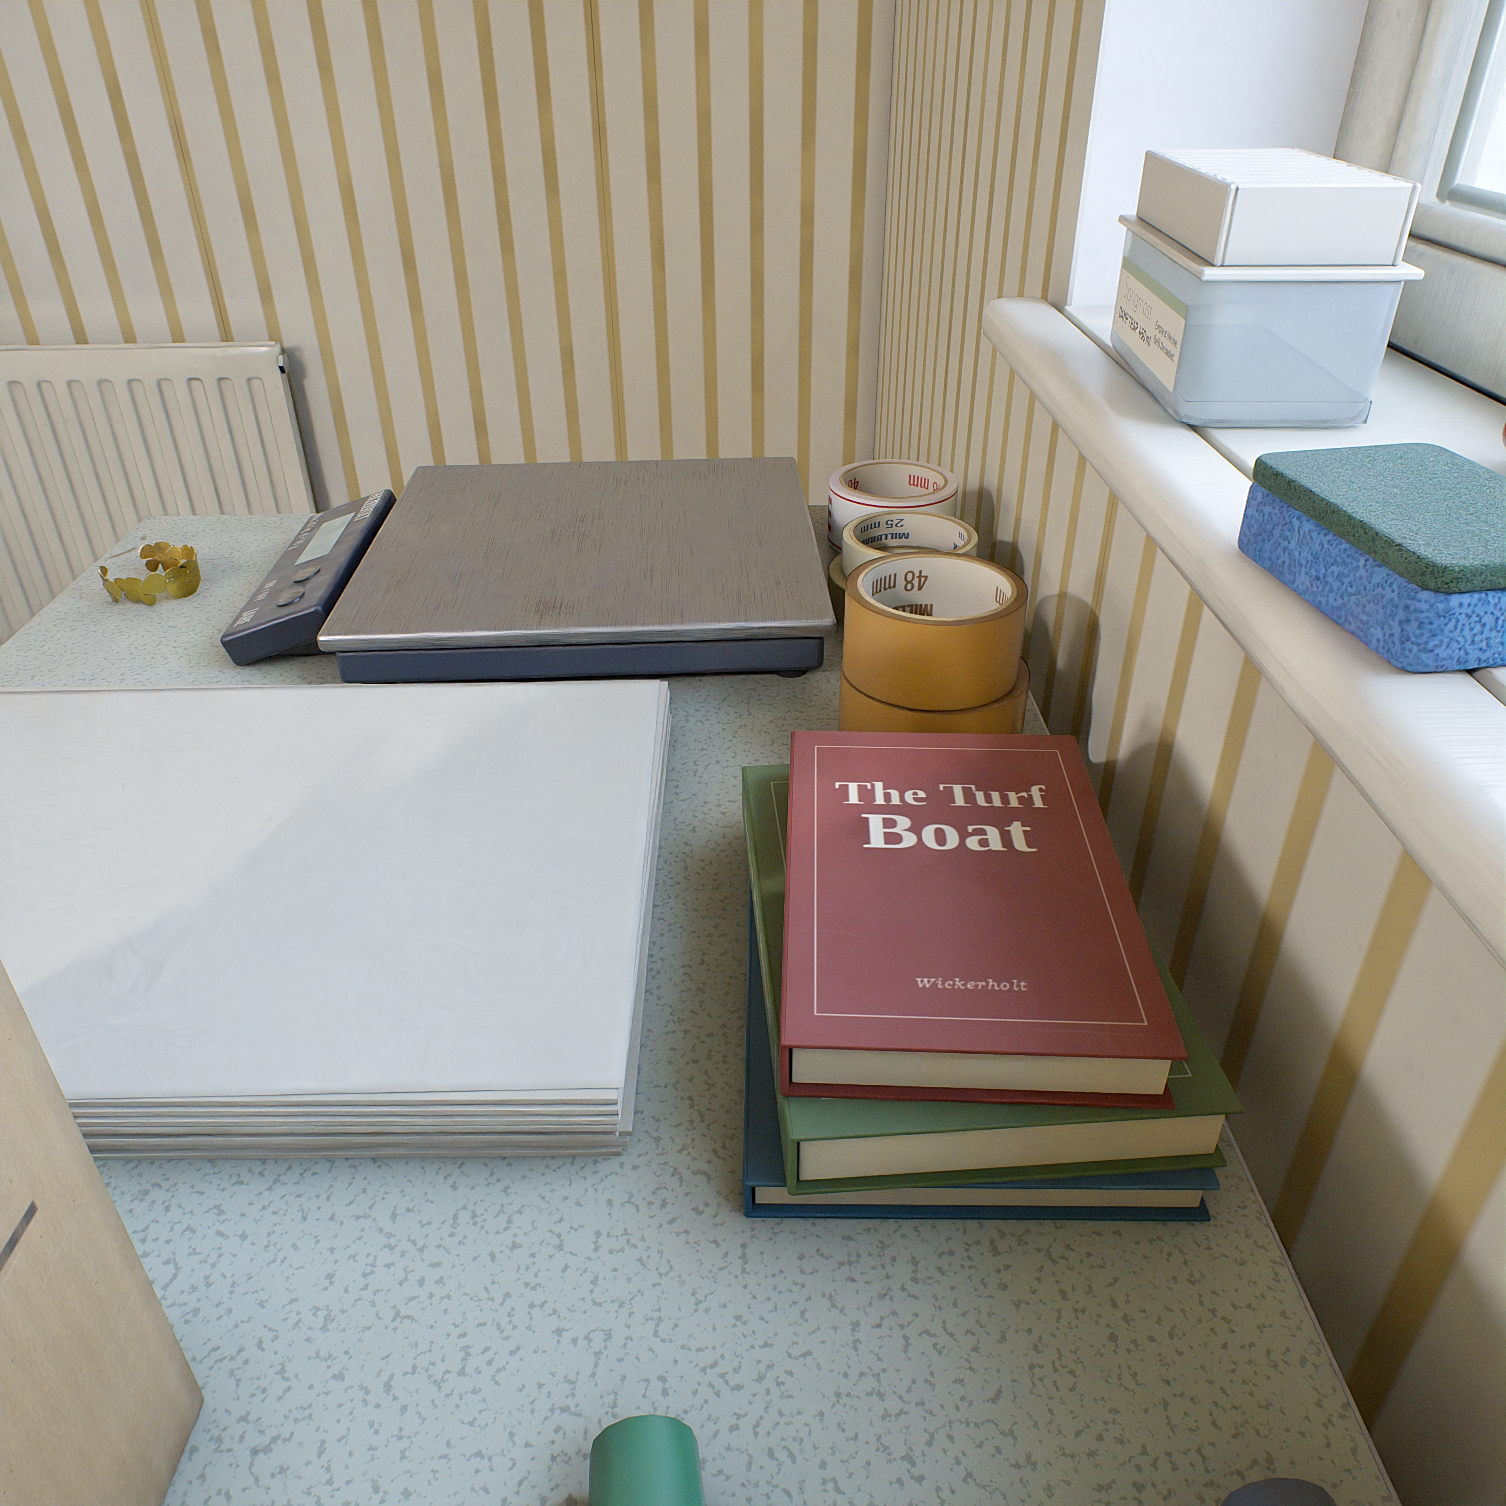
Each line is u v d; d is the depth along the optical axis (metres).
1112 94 0.654
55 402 1.587
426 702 0.637
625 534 0.795
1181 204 0.514
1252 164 0.512
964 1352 0.355
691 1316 0.365
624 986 0.449
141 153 1.461
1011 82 0.839
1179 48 0.643
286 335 1.580
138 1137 0.411
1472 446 0.479
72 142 1.453
